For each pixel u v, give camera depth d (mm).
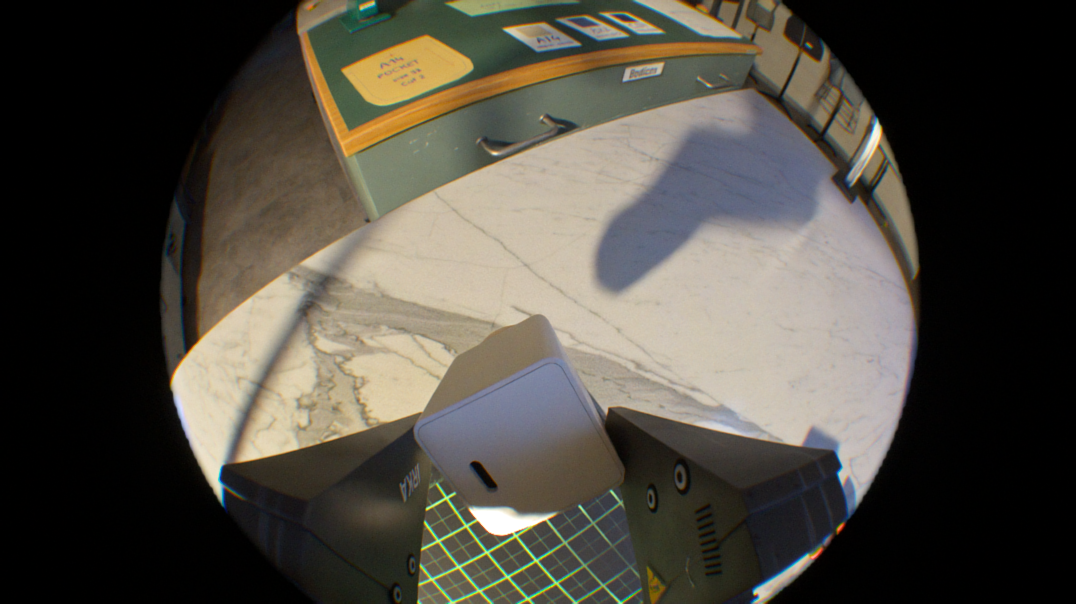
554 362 102
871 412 275
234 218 1329
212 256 1224
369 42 454
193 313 1082
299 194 1407
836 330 321
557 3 560
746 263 346
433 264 314
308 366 262
